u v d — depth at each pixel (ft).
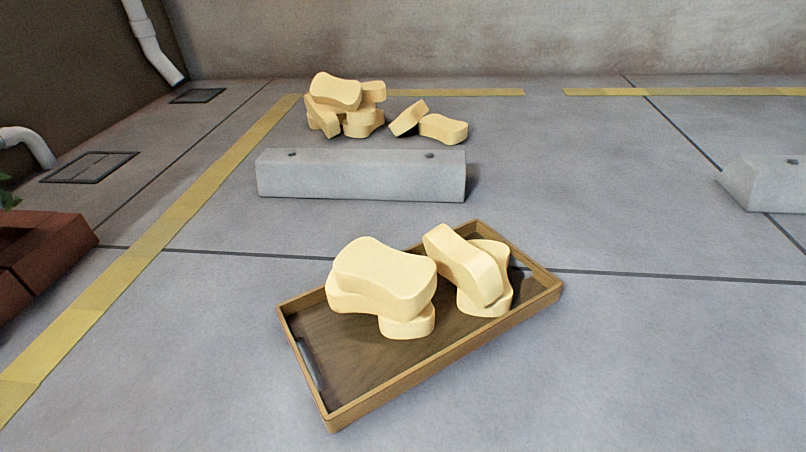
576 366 2.181
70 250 3.092
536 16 5.726
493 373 2.177
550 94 5.508
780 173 3.048
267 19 6.253
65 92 4.792
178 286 2.859
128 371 2.312
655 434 1.875
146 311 2.681
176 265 3.045
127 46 5.668
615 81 5.796
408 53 6.291
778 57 5.626
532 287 2.617
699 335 2.293
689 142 4.176
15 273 2.718
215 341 2.451
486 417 1.986
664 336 2.301
